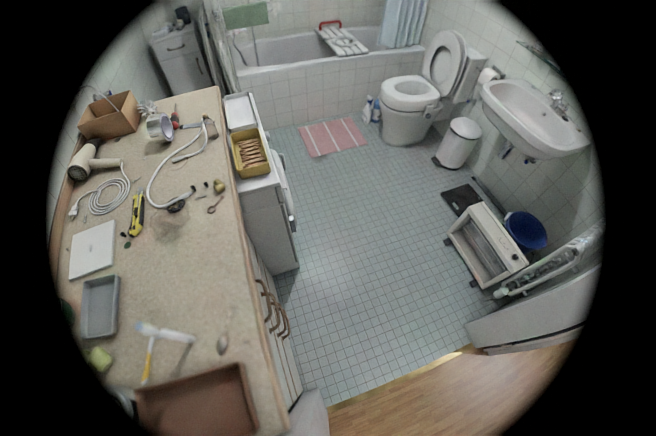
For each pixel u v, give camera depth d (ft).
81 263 1.923
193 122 3.010
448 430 3.507
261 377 1.566
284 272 5.010
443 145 6.261
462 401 3.746
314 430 1.551
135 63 4.982
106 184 2.460
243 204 2.787
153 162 2.634
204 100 3.279
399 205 5.924
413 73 7.320
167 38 5.306
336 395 3.858
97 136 2.789
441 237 5.461
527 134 3.383
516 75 4.470
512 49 4.294
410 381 3.958
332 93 7.064
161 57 5.635
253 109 3.281
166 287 1.883
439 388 3.880
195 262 2.004
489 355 4.086
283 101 6.764
